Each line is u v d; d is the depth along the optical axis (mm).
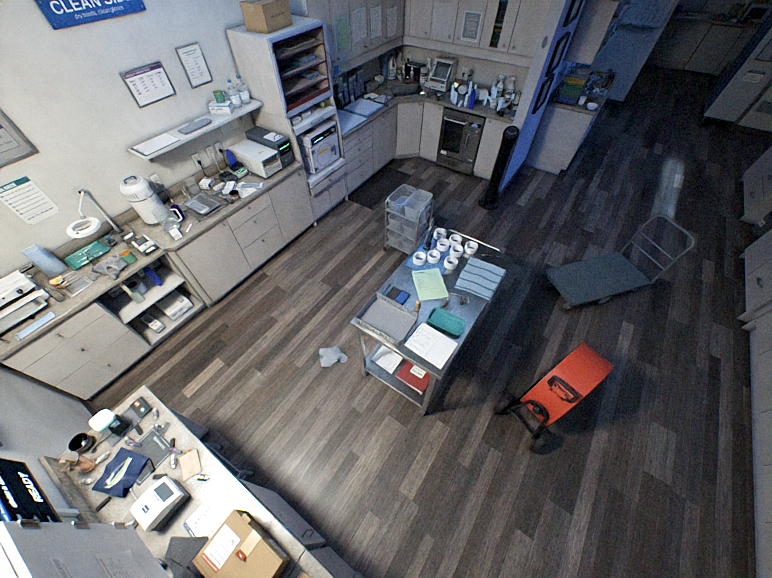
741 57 5231
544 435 2307
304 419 2601
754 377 2730
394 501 2244
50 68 2034
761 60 4829
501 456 2410
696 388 2711
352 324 2132
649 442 2456
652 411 2599
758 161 4284
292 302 3342
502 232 3968
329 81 3274
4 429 1549
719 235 3874
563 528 2136
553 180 4648
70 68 2106
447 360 1942
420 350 1979
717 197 4338
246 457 2433
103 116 2351
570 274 3246
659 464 2362
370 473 2354
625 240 3845
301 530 1737
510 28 3550
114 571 866
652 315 3174
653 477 2311
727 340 2989
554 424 2548
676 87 6671
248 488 1609
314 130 3417
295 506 2235
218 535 1300
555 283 3185
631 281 3176
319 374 2841
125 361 2761
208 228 2777
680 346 2958
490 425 2550
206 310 3295
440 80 4389
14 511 1064
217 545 1280
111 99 2345
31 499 1167
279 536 1417
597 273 3248
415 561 2043
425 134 4712
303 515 2202
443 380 2789
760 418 2408
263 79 2880
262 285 3493
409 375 2539
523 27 3480
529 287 3419
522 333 3069
